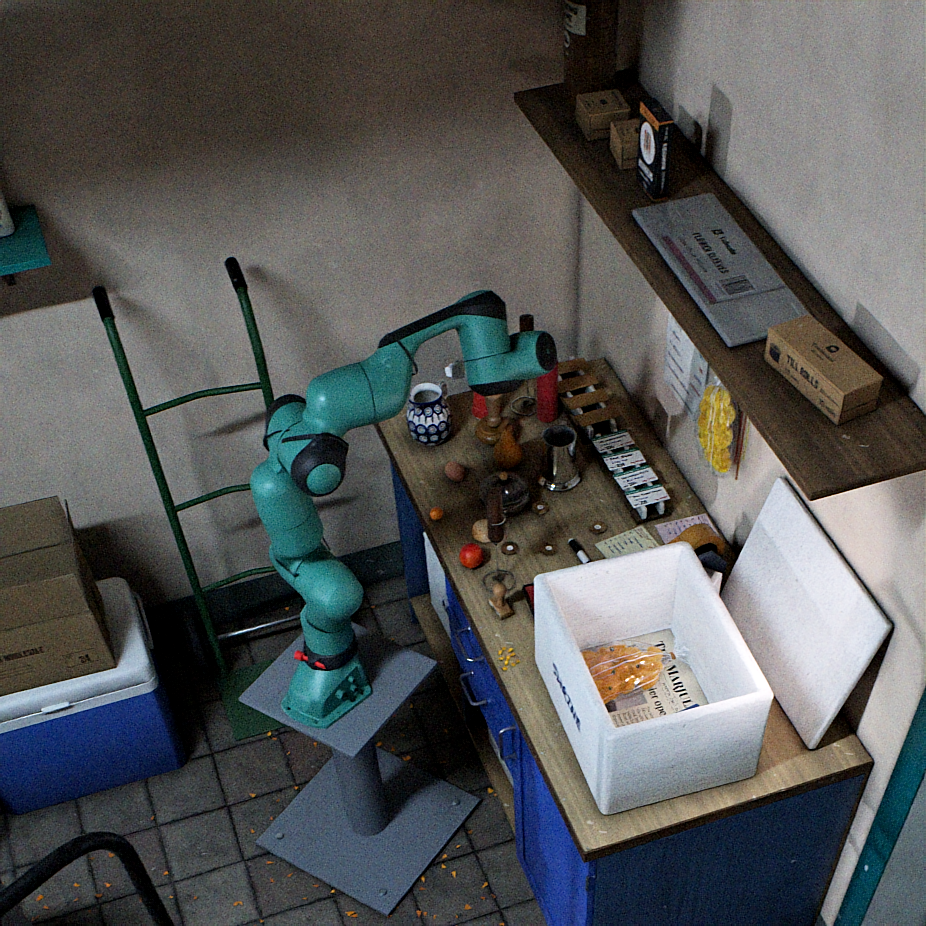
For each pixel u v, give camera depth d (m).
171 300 2.957
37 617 2.960
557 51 2.804
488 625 2.768
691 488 3.004
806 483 1.927
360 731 2.824
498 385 2.361
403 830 3.375
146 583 3.601
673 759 2.387
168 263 2.884
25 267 2.571
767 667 2.635
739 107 2.260
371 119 2.783
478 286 3.206
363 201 2.925
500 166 2.972
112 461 3.246
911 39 1.767
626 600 2.612
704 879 2.700
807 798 2.568
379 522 3.718
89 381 3.048
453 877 3.310
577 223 3.160
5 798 3.379
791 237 2.229
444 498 2.995
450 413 3.056
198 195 2.786
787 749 2.563
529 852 3.072
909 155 1.850
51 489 3.250
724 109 2.312
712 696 2.586
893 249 1.957
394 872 3.303
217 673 3.716
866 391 1.971
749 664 2.358
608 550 2.884
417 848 3.343
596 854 2.454
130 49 2.513
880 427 1.994
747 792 2.507
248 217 2.863
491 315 2.305
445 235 3.064
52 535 3.096
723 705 2.306
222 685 3.680
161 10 2.478
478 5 2.671
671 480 3.011
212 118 2.669
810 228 2.162
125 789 3.491
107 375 3.052
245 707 3.633
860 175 1.979
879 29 1.826
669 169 2.314
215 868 3.342
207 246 2.884
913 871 2.711
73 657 3.096
